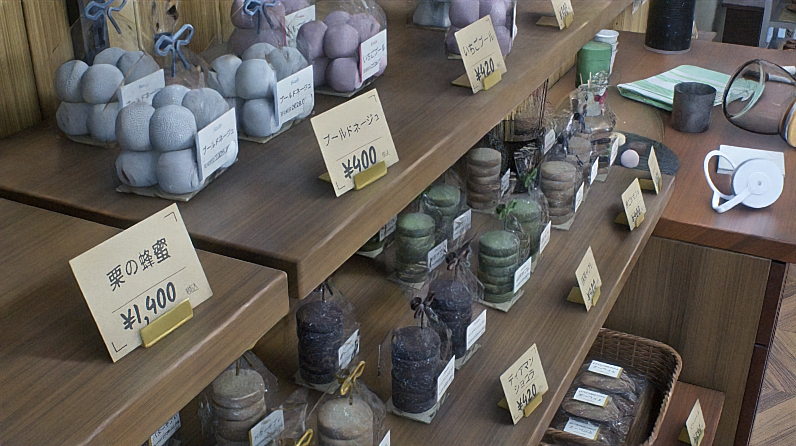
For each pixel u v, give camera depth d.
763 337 1.310
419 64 0.745
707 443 1.263
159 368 0.378
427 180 0.587
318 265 0.476
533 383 0.818
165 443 0.766
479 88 0.683
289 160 0.571
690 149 1.525
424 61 0.753
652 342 1.364
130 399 0.360
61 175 0.552
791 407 2.276
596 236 1.101
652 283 1.351
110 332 0.379
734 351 1.336
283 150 0.585
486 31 0.704
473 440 0.775
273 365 0.872
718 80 1.810
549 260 1.050
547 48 0.785
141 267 0.395
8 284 0.438
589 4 0.924
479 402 0.821
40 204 0.530
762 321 1.301
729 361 1.346
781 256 1.247
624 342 1.385
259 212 0.506
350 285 1.003
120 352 0.381
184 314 0.408
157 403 0.373
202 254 0.464
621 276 1.019
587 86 1.685
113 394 0.362
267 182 0.542
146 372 0.375
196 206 0.513
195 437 0.780
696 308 1.335
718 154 1.366
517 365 0.801
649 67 1.925
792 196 1.362
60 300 0.425
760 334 1.310
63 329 0.403
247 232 0.485
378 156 0.551
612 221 1.136
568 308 0.959
